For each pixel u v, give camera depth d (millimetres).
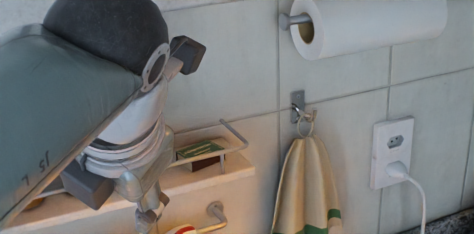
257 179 929
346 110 951
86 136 290
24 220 692
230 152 767
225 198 918
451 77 1021
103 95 293
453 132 1073
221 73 837
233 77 847
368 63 935
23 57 267
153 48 327
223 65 834
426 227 1116
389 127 986
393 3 778
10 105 248
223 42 821
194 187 760
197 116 846
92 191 416
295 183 918
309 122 881
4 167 239
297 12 788
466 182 1141
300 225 963
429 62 987
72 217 706
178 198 883
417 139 1040
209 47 815
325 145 959
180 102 828
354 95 946
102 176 421
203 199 902
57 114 266
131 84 315
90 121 288
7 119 245
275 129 908
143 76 329
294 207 933
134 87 320
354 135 977
